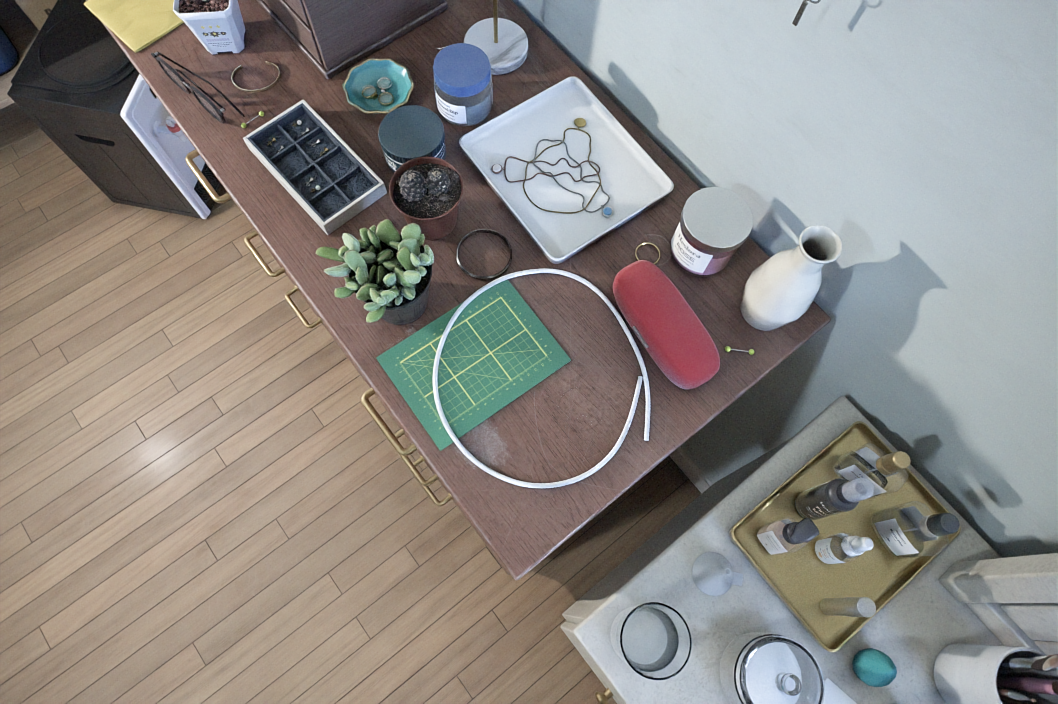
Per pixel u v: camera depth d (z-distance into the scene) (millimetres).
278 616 1472
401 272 706
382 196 852
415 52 933
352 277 722
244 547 1520
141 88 1452
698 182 892
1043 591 659
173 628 1458
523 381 769
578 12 885
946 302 674
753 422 1174
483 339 786
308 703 1416
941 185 601
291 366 1671
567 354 785
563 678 1446
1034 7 462
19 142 1875
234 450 1595
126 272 1747
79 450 1585
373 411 891
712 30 713
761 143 753
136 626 1458
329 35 862
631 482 736
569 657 1460
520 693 1433
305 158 860
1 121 1897
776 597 793
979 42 504
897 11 540
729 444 1313
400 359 774
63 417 1611
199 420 1618
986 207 578
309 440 1608
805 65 643
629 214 847
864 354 824
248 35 935
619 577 1130
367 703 1419
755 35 671
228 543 1522
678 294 769
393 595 1494
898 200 648
